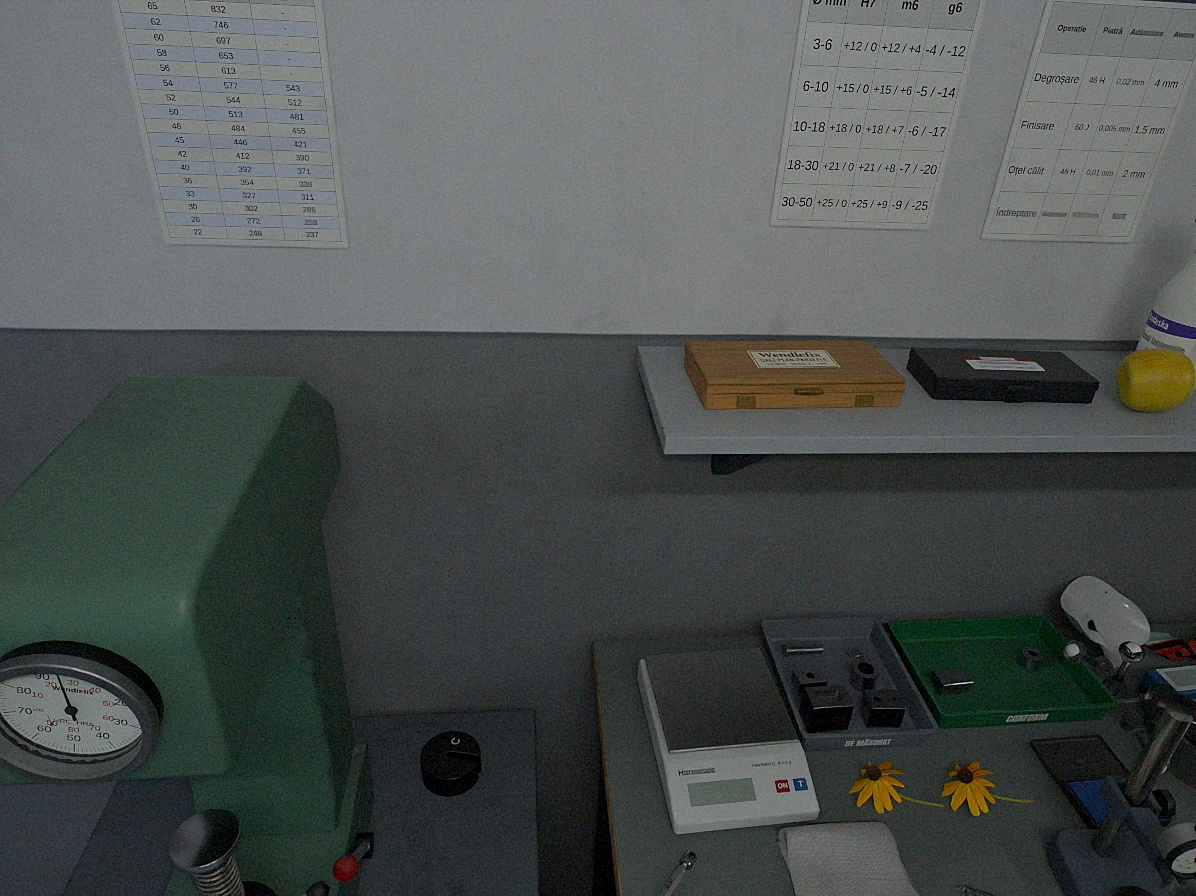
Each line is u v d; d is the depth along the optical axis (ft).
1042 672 4.253
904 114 3.169
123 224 3.104
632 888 3.146
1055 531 4.331
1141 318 3.736
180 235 3.133
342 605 4.117
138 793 3.941
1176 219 3.510
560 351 3.539
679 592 4.289
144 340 3.337
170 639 1.874
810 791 3.434
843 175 3.265
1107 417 3.173
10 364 3.333
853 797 3.551
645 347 3.536
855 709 3.969
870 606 4.473
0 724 1.904
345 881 3.092
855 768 3.684
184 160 3.002
